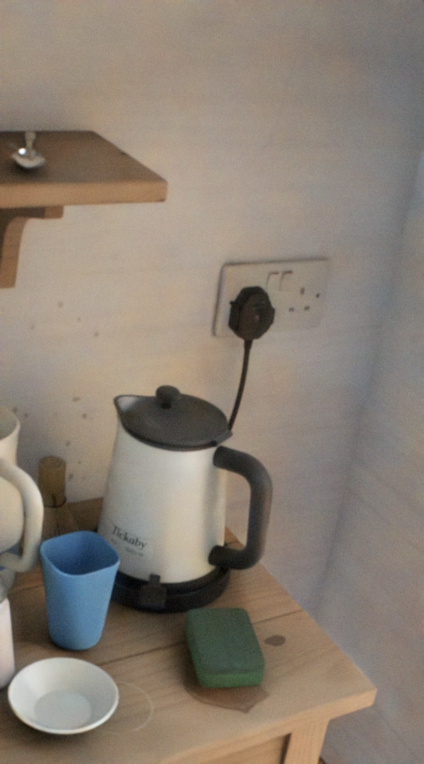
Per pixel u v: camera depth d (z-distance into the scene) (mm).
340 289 1284
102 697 945
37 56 928
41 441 1175
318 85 1102
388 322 1345
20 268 1042
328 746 1680
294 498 1455
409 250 1283
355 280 1288
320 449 1427
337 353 1342
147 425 1000
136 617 1067
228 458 1012
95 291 1103
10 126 953
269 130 1103
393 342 1345
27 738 910
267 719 979
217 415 1039
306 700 1009
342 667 1057
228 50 1024
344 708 1028
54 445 1188
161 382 1219
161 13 966
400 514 1407
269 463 1390
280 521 1466
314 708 1003
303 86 1093
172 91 1018
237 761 1036
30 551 975
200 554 1068
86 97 976
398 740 1517
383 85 1145
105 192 871
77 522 1183
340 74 1108
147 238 1100
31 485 944
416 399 1331
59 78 951
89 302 1107
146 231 1094
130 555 1056
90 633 999
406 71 1150
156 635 1049
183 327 1191
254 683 1008
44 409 1153
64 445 1196
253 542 1043
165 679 1000
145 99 1008
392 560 1442
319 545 1542
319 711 1008
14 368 1103
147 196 894
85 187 859
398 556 1429
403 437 1368
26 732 916
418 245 1267
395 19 1104
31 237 1029
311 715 1004
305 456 1419
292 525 1485
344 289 1287
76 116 981
